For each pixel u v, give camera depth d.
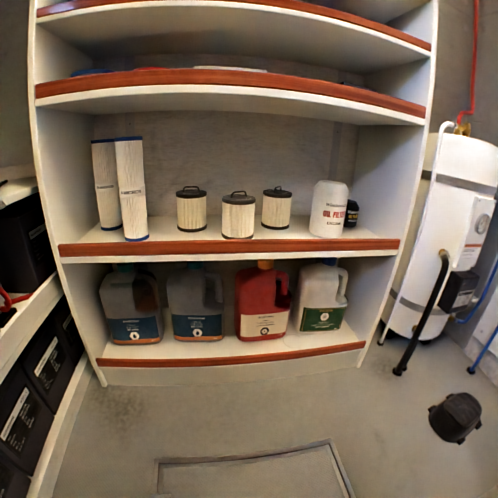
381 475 0.471
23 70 0.520
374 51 0.476
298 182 0.817
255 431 0.609
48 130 0.424
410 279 0.788
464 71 0.690
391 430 0.586
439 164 0.630
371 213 0.744
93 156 0.580
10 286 0.543
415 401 0.665
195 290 0.703
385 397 0.694
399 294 0.818
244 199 0.601
